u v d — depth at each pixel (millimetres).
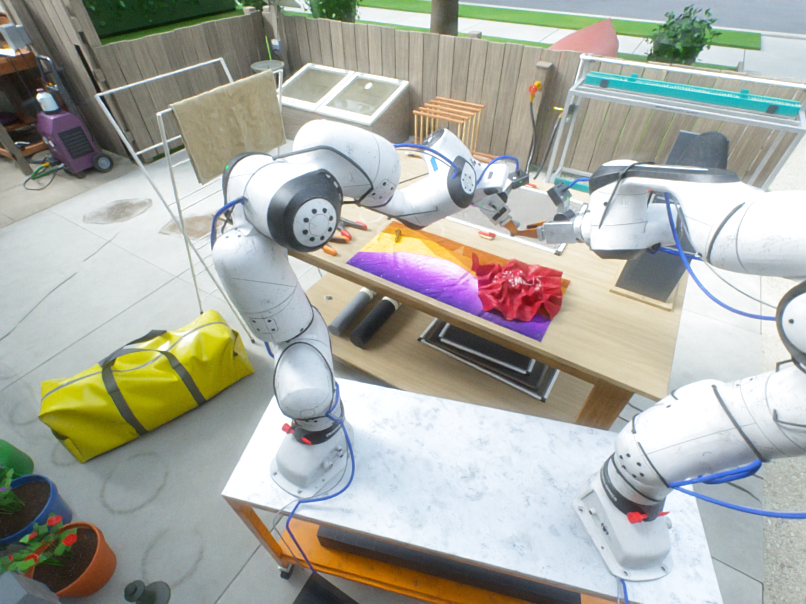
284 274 631
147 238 2935
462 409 1108
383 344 1915
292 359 743
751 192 546
